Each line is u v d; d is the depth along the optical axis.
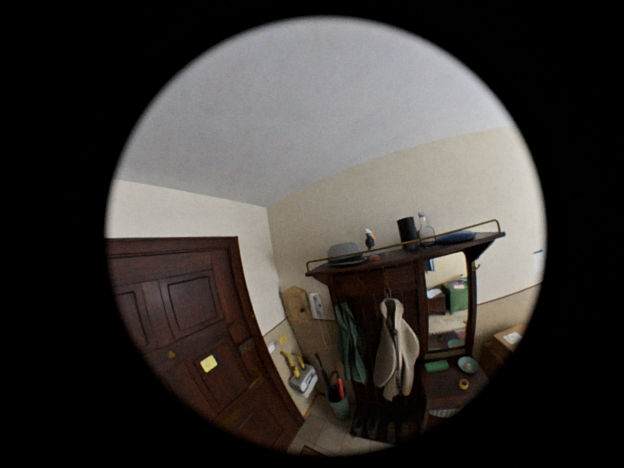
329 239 0.894
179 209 0.486
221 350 0.488
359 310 0.769
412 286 0.622
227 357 0.496
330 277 0.846
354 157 0.710
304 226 0.983
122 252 0.211
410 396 0.548
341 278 0.809
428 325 0.570
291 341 0.995
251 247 0.934
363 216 0.790
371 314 0.734
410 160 0.646
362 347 0.678
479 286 0.468
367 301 0.748
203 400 0.262
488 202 0.443
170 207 0.440
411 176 0.652
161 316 0.302
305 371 0.850
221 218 0.740
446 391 0.300
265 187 0.824
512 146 0.309
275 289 1.047
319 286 0.934
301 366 0.915
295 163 0.661
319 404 0.827
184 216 0.511
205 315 0.496
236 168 0.544
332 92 0.296
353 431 0.467
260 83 0.217
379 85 0.272
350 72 0.230
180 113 0.186
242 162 0.521
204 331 0.454
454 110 0.324
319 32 0.118
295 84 0.249
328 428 0.555
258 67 0.172
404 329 0.571
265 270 1.007
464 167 0.497
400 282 0.653
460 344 0.456
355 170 0.804
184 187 0.491
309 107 0.342
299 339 1.046
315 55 0.174
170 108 0.155
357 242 0.810
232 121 0.303
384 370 0.531
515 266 0.354
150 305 0.275
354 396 0.790
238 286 0.731
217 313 0.564
